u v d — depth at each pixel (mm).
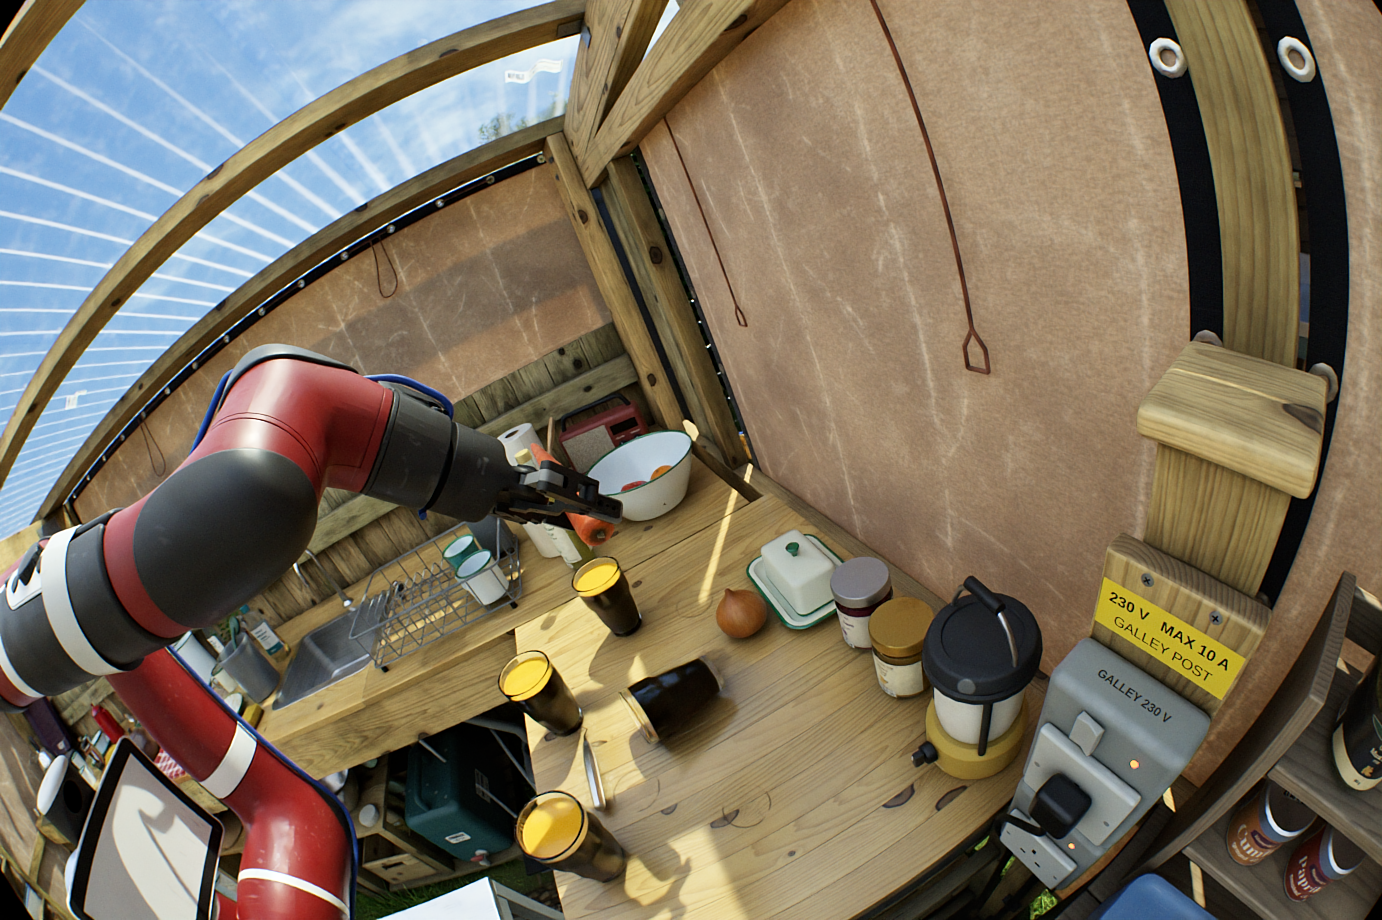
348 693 847
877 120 363
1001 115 256
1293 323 107
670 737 575
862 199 442
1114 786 164
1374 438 81
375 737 848
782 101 455
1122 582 188
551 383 1434
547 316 1402
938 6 234
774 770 487
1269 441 101
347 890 308
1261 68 58
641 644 748
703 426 1389
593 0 557
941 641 359
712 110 580
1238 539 126
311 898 247
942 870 534
